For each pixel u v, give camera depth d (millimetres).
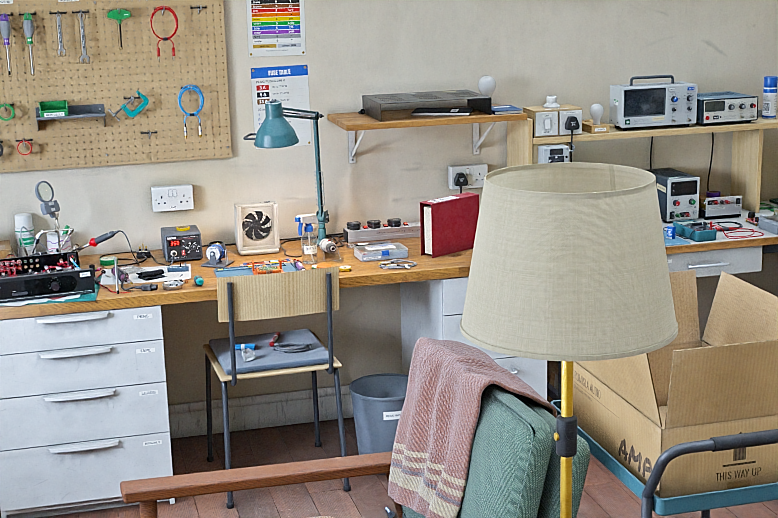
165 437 4273
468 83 4910
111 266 4502
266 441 4873
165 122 4633
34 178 4586
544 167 2119
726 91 5136
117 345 4160
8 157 4524
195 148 4682
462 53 4877
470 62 4893
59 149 4562
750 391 2472
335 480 4506
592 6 4964
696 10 5077
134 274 4397
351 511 4260
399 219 4831
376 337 5057
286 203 4840
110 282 4300
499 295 1935
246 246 4642
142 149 4635
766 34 5177
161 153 4656
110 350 4158
